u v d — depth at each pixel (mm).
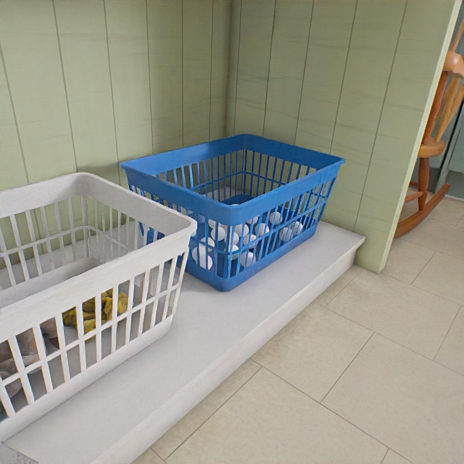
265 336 964
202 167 1479
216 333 831
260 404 819
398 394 862
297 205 1279
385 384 885
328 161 1176
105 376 713
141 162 1037
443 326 1077
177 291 775
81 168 1088
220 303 922
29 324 519
